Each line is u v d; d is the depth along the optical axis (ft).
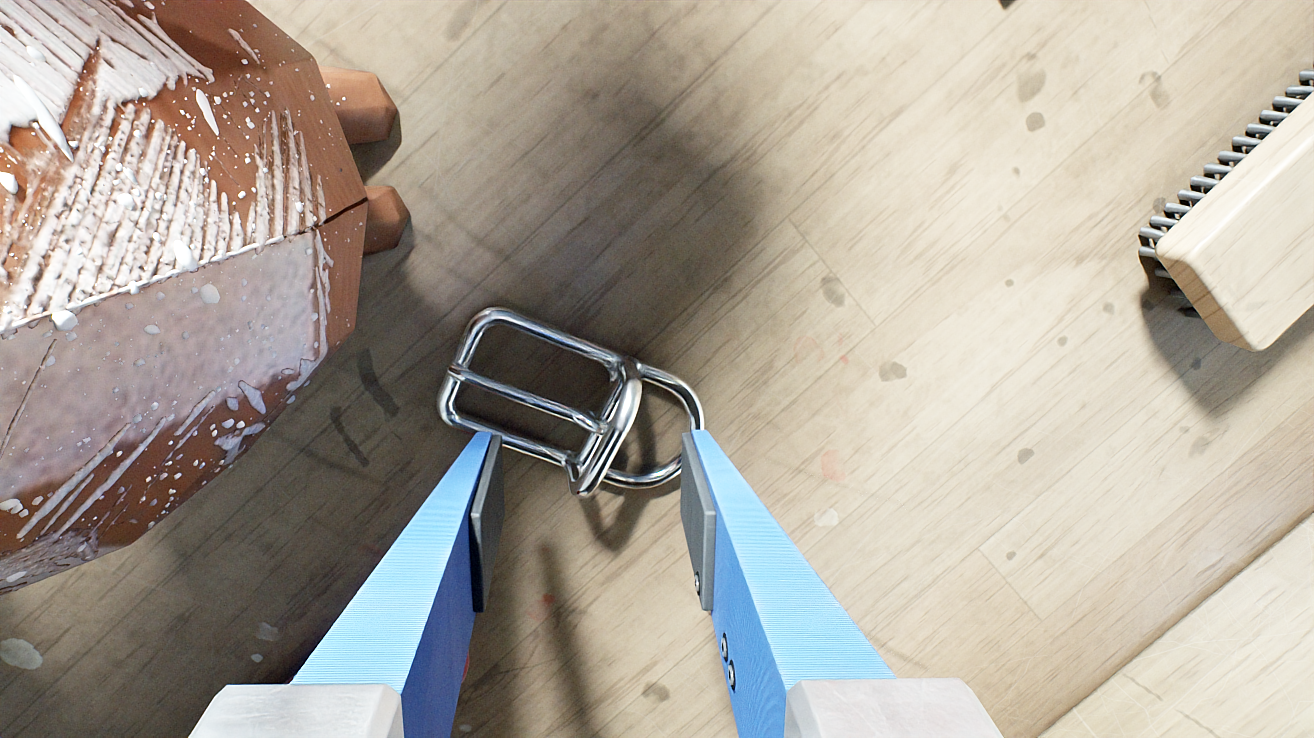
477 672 0.693
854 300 0.648
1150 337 0.711
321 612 0.649
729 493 0.413
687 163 0.590
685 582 0.703
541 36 0.546
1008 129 0.627
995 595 0.771
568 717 0.726
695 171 0.593
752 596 0.317
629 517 0.673
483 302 0.595
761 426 0.669
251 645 0.647
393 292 0.581
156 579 0.616
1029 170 0.641
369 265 0.572
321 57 0.526
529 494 0.650
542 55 0.549
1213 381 0.739
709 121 0.583
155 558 0.610
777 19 0.570
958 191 0.635
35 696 0.628
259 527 0.618
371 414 0.606
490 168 0.566
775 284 0.632
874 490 0.709
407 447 0.619
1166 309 0.705
